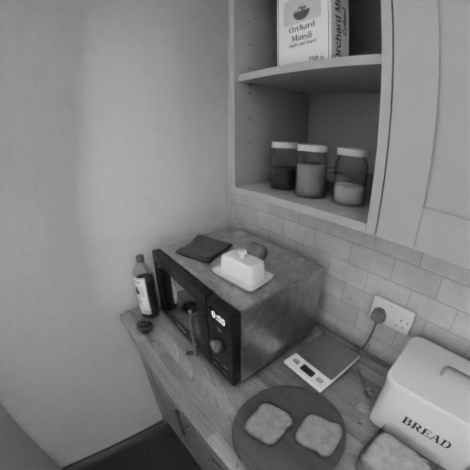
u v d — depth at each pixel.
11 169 0.659
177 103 0.959
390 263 0.727
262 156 0.714
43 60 0.602
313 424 0.598
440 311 0.627
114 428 1.243
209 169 1.159
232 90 0.593
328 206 0.525
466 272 0.550
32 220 0.753
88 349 1.028
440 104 0.287
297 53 0.513
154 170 0.998
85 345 1.014
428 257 0.629
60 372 0.960
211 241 0.998
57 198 0.791
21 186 0.697
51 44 0.595
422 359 0.575
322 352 0.852
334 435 0.561
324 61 0.406
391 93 0.332
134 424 1.333
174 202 1.102
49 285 0.852
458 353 0.596
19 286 0.774
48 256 0.824
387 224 0.402
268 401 0.686
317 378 0.755
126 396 1.238
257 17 0.547
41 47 0.579
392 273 0.729
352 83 0.518
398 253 0.700
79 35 0.639
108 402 1.172
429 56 0.267
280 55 0.554
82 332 0.990
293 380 0.776
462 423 0.392
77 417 1.067
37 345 0.866
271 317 0.745
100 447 1.211
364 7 0.516
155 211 1.058
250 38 0.560
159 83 0.884
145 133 0.923
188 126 1.025
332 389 0.733
